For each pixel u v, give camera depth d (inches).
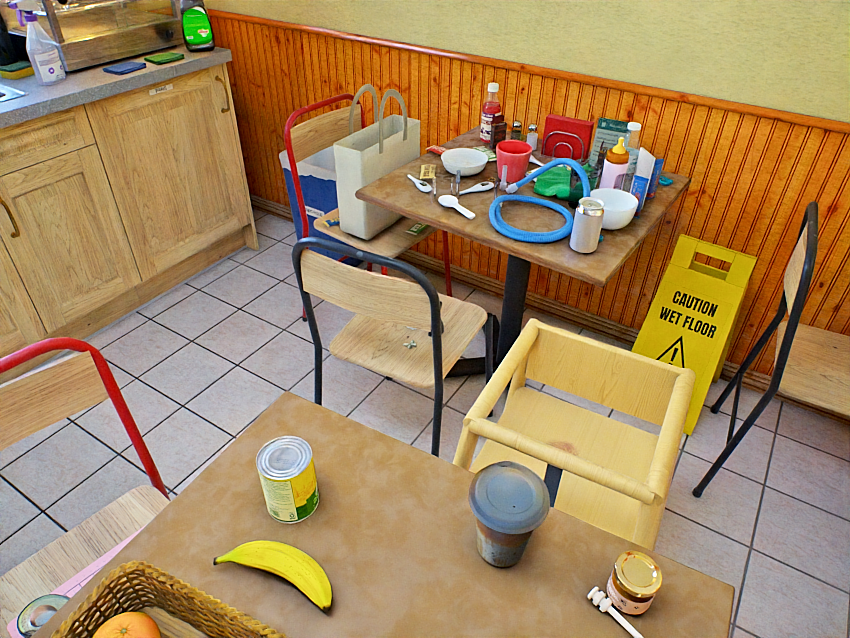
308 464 31.87
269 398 81.37
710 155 71.88
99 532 45.11
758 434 77.71
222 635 27.89
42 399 41.19
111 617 28.02
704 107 69.53
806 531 66.37
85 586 30.36
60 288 81.51
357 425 39.41
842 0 57.88
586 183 59.49
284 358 87.91
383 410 79.99
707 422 79.25
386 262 48.55
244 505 34.39
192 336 91.53
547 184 67.44
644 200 64.19
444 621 29.33
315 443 38.14
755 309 78.65
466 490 35.49
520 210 64.10
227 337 91.50
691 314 72.89
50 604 39.36
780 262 73.85
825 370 61.22
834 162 65.29
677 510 68.33
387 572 31.31
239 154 100.26
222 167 98.48
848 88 61.21
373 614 29.54
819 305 74.03
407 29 85.14
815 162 66.29
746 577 61.97
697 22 65.50
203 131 92.56
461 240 99.93
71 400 42.72
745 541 65.29
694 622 29.47
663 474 37.86
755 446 76.08
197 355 88.08
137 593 28.96
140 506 47.01
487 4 77.08
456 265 103.37
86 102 74.21
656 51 69.22
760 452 75.31
